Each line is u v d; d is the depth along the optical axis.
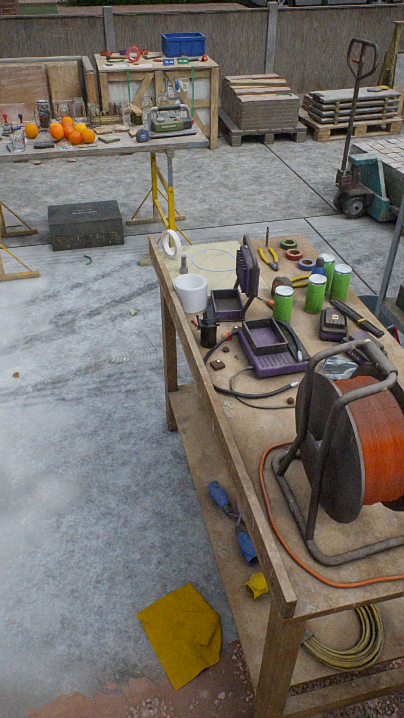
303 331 1.596
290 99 5.520
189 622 1.768
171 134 3.294
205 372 1.354
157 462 2.310
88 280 3.507
